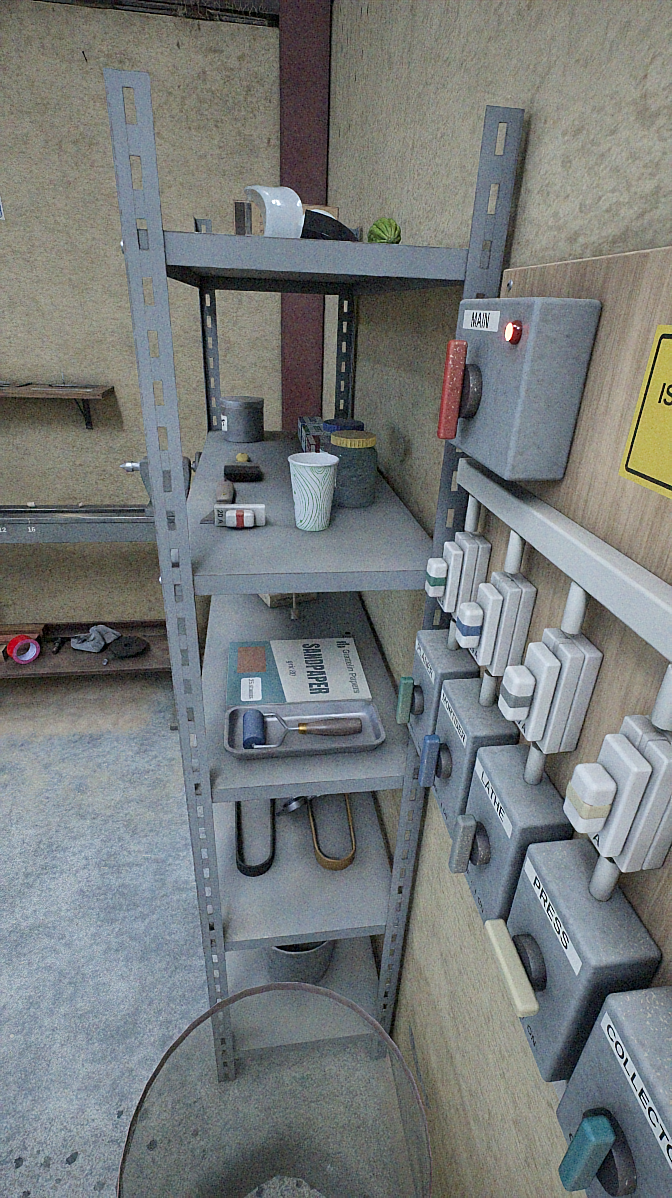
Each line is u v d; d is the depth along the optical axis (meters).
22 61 1.882
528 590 0.546
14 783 2.124
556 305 0.427
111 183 2.059
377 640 1.386
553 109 0.532
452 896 0.887
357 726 1.031
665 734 0.360
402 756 1.004
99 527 2.127
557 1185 0.585
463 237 0.761
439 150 0.844
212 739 1.025
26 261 2.129
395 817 1.253
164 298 0.596
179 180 2.082
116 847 1.892
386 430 1.229
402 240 1.059
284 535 0.887
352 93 1.494
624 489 0.415
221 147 2.055
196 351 2.346
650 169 0.407
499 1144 0.732
